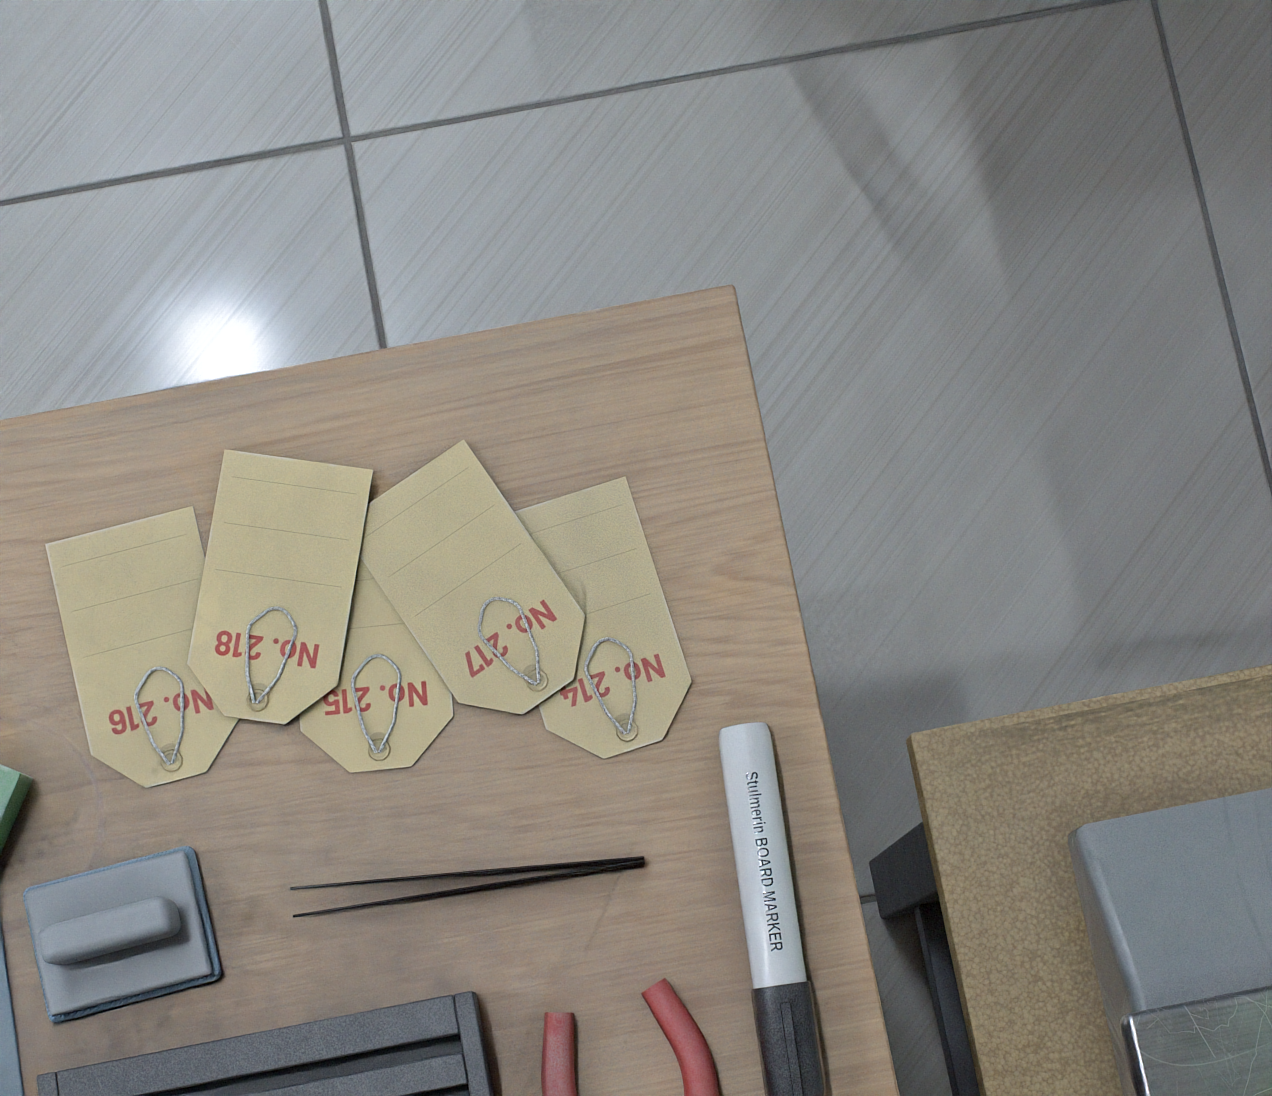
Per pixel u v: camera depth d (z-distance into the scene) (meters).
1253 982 1.058
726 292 0.896
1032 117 1.754
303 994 0.847
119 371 1.720
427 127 1.756
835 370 1.718
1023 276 1.730
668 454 0.884
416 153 1.750
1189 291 1.728
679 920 0.852
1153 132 1.751
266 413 0.888
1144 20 1.767
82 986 0.836
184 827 0.859
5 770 0.842
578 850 0.857
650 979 0.848
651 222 1.740
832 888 0.854
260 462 0.879
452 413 0.888
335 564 0.871
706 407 0.888
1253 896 1.082
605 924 0.852
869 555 1.692
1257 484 1.701
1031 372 1.717
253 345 1.723
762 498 0.881
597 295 1.729
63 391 1.717
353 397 0.889
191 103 1.759
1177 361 1.718
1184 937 1.072
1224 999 1.038
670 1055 0.843
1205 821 1.111
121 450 0.885
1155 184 1.743
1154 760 1.162
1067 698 1.672
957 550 1.692
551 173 1.747
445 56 1.765
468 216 1.741
